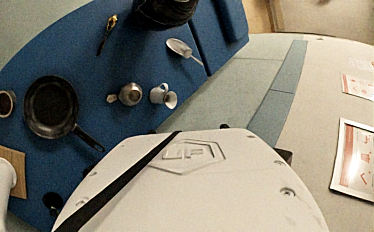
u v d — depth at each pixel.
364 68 0.553
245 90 0.882
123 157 0.074
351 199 0.249
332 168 0.366
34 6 0.475
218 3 0.778
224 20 0.843
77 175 0.482
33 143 0.345
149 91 0.645
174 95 0.620
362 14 1.117
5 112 0.242
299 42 1.069
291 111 0.632
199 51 0.820
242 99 0.831
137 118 0.633
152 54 0.611
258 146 0.075
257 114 0.678
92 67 0.458
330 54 0.815
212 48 0.860
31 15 0.487
